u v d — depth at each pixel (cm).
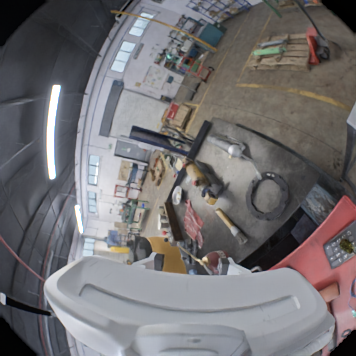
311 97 84.4
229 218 59.4
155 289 6.9
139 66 446.7
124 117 572.3
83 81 361.4
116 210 903.4
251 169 53.5
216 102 258.0
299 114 102.2
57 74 182.2
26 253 166.2
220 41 279.9
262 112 151.6
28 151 189.6
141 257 139.2
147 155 751.0
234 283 7.6
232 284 7.5
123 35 316.2
